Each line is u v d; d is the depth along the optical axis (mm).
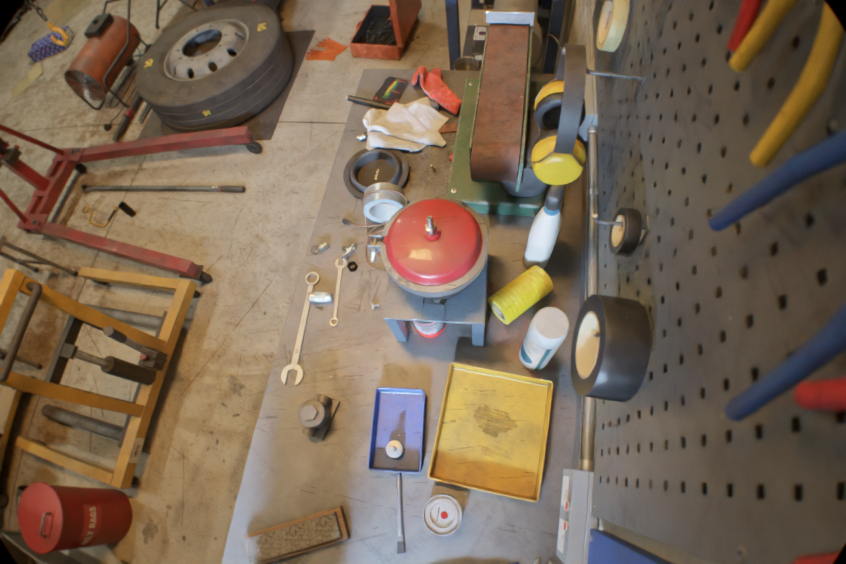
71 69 2420
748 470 251
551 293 981
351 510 846
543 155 648
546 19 2410
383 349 974
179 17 3234
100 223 2422
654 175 503
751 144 288
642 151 557
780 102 251
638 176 567
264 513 860
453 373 930
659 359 433
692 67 400
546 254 928
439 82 1244
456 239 729
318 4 3022
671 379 396
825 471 181
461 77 1289
